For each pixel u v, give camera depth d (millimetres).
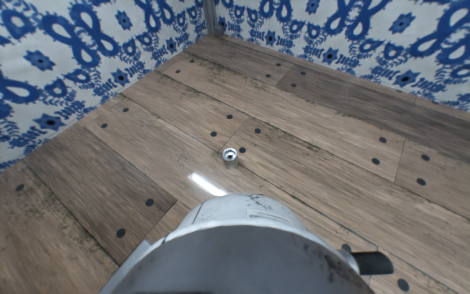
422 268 224
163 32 429
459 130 334
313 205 269
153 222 263
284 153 319
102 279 228
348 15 340
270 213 65
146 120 371
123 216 269
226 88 416
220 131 350
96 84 368
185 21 464
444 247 236
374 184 284
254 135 342
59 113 341
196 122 364
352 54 391
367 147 320
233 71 450
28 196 291
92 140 348
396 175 291
